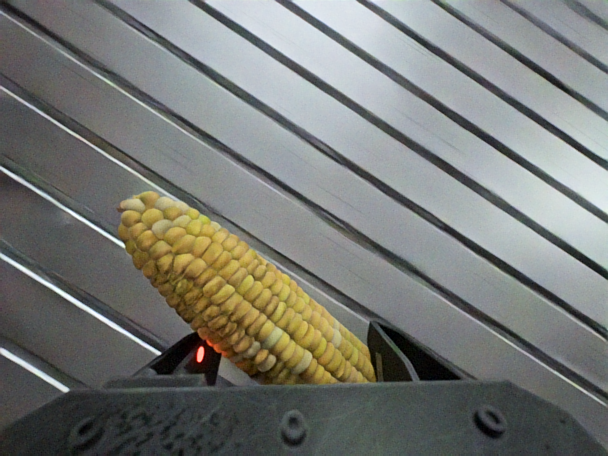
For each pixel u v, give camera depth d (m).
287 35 0.227
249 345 0.087
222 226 0.211
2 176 0.186
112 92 0.203
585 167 0.245
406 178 0.222
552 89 0.253
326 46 0.230
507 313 0.217
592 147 0.249
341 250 0.207
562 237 0.232
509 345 0.213
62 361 0.175
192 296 0.082
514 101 0.248
